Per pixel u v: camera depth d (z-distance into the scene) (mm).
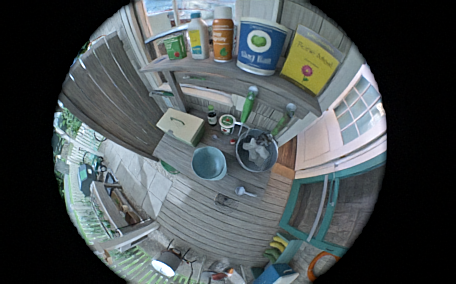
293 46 115
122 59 356
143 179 1421
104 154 1604
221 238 1051
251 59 185
